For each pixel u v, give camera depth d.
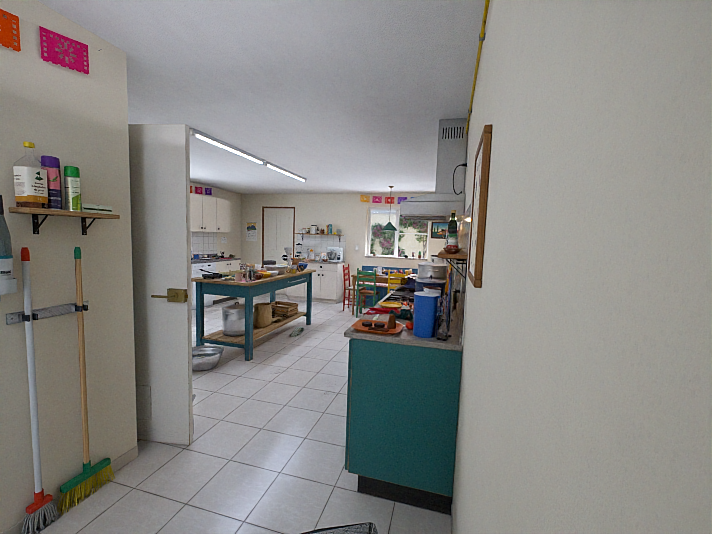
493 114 0.881
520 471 0.380
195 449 2.096
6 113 1.336
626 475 0.169
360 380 1.739
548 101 0.356
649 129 0.167
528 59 0.473
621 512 0.172
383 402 1.714
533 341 0.358
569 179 0.278
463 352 1.535
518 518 0.376
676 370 0.138
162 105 2.534
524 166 0.457
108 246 1.768
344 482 1.859
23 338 1.433
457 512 1.309
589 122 0.243
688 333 0.132
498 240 0.656
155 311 2.063
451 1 1.329
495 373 0.596
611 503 0.182
